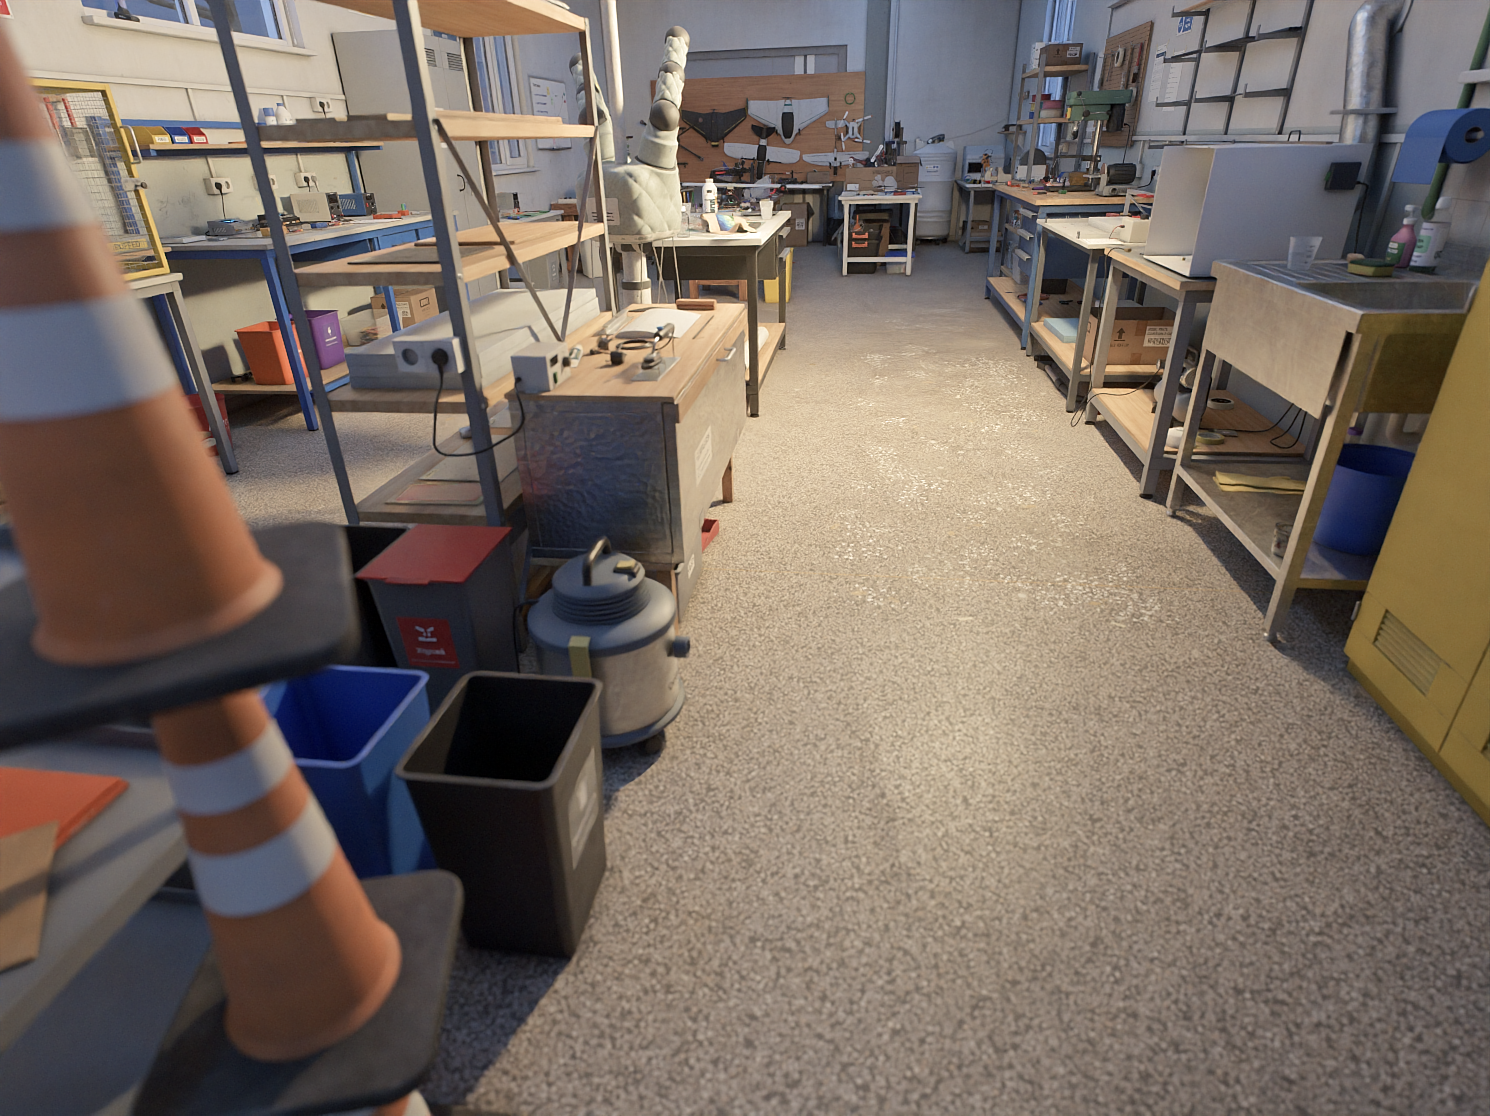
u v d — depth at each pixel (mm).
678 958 1421
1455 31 2454
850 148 10644
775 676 2161
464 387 1953
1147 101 5160
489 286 6466
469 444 2609
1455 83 2446
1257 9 3729
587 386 1987
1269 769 1797
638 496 2026
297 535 765
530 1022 1324
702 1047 1280
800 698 2073
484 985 1385
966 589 2546
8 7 3283
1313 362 2030
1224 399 3563
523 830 1267
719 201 8125
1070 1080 1220
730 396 2724
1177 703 2013
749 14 10164
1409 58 2660
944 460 3563
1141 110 5267
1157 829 1652
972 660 2201
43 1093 1081
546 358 1919
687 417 2050
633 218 3199
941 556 2751
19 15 3330
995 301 6913
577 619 1762
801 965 1402
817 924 1474
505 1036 1304
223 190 4364
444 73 5653
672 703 1913
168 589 589
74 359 525
